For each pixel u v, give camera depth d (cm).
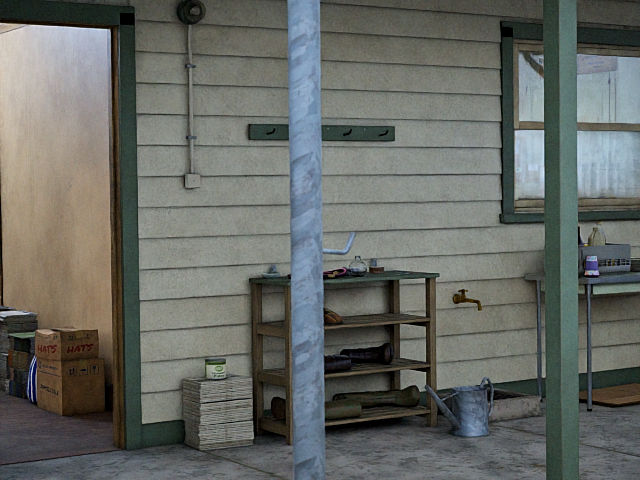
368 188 721.2
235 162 676.8
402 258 735.3
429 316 699.0
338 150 710.8
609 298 820.4
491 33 764.3
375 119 723.5
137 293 647.7
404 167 733.4
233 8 674.3
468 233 759.5
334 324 671.6
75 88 797.1
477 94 761.1
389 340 731.9
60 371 749.8
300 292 198.2
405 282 735.2
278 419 677.1
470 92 756.6
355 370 678.3
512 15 772.0
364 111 718.2
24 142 870.8
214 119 670.4
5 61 896.1
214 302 672.7
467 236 759.0
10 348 838.8
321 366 199.5
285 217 693.6
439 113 745.5
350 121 714.6
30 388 792.6
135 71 644.5
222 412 649.1
